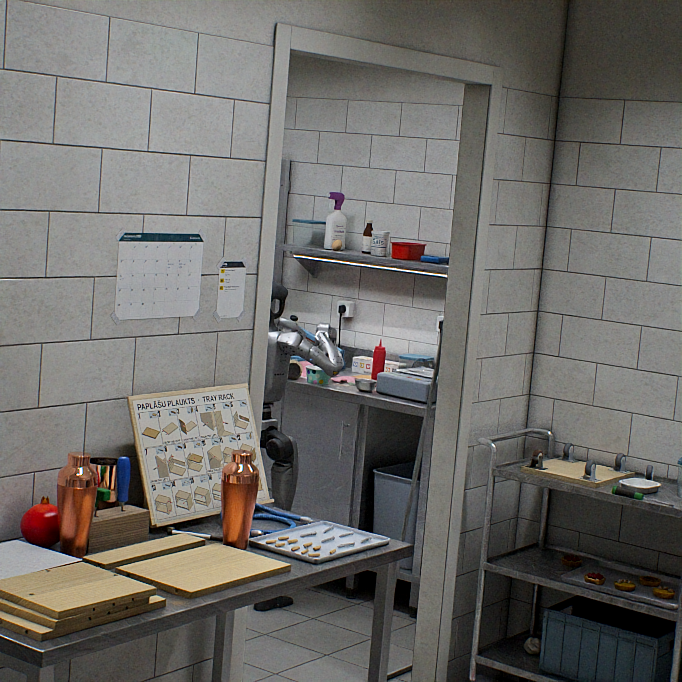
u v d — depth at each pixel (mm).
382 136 6549
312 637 5590
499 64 4729
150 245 3548
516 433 5046
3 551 3130
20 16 3137
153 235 3551
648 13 4856
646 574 4883
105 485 3408
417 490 5909
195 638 3893
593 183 5002
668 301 4859
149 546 3300
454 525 4885
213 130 3673
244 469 3343
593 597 4612
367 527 6170
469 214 4767
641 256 4909
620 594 4626
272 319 5826
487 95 4704
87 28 3292
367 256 6337
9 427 3270
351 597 6123
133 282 3519
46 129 3237
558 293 5103
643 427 4935
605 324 5000
